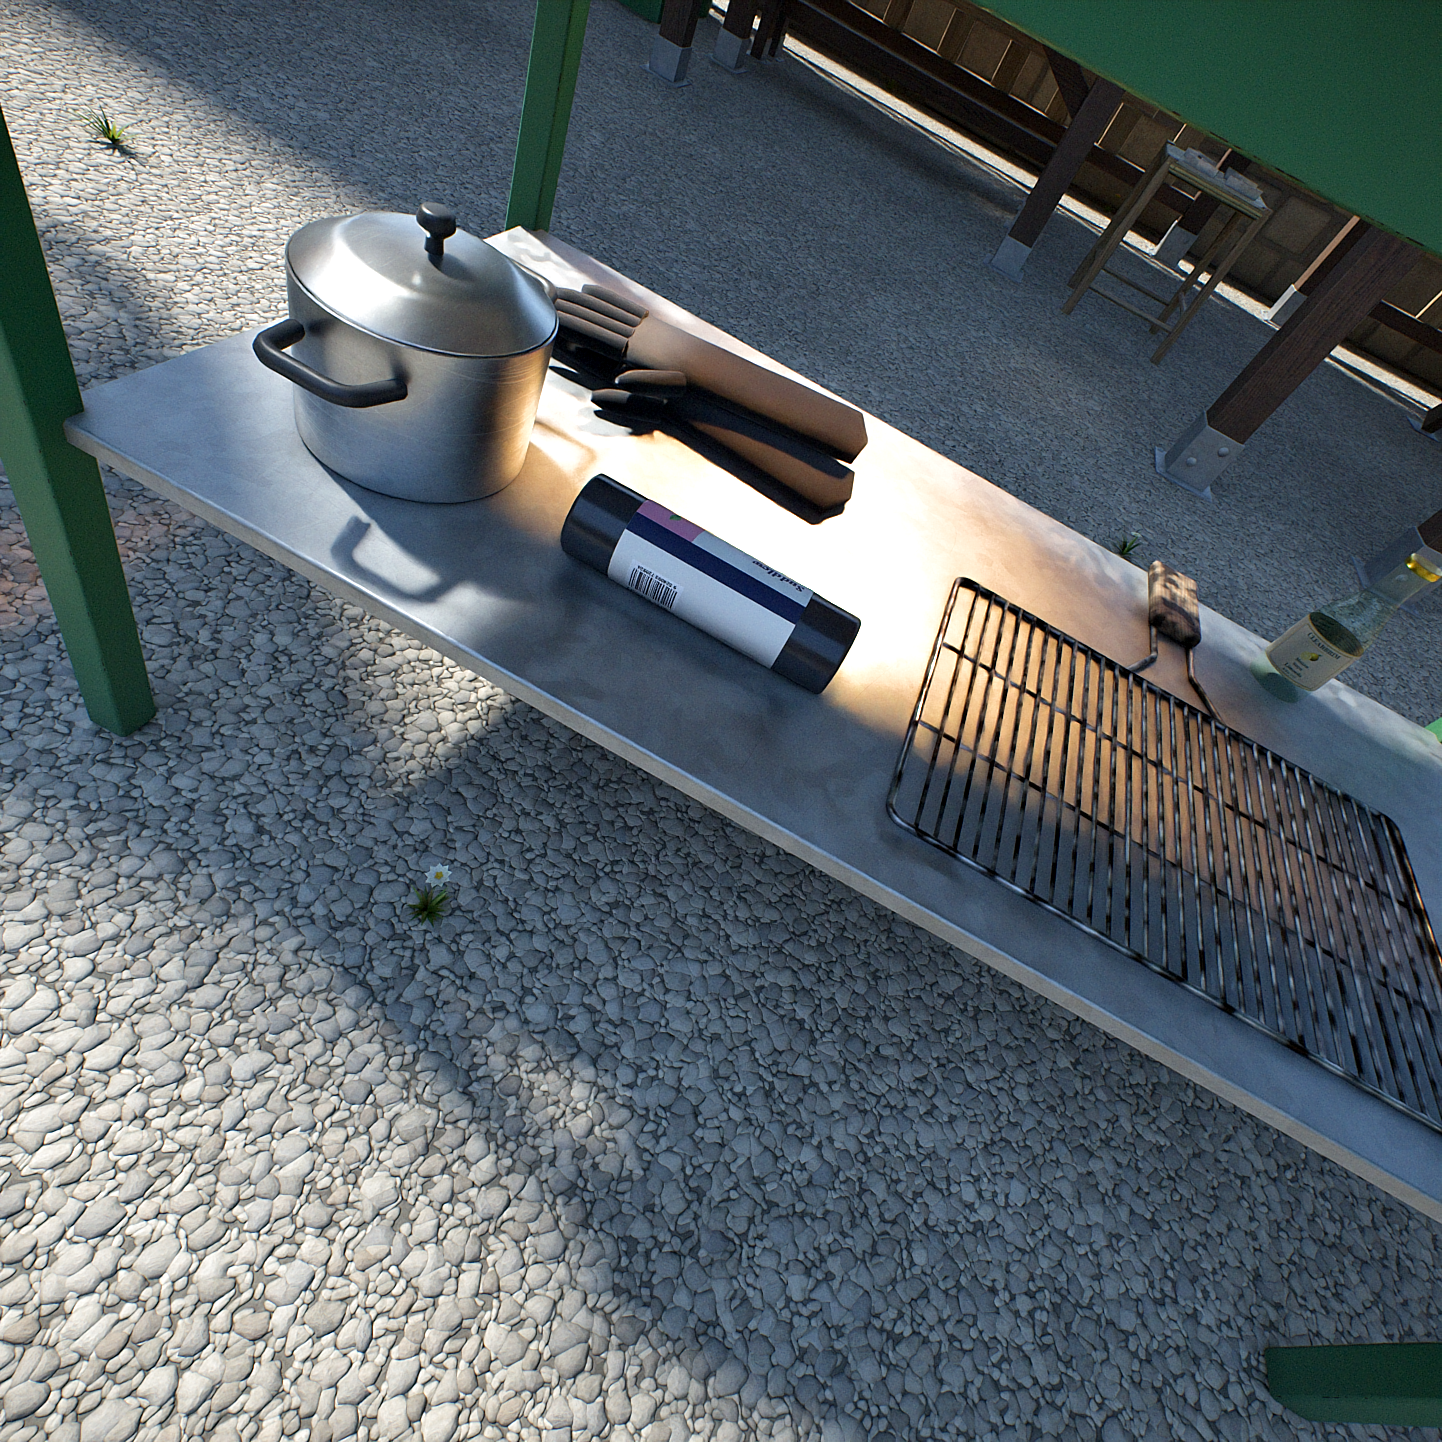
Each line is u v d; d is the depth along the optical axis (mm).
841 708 573
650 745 493
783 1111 693
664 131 2226
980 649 667
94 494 537
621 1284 577
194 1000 593
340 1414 491
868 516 746
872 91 3585
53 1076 541
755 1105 687
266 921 643
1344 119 219
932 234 2526
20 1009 557
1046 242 2988
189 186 1245
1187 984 518
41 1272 486
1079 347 2334
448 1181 579
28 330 448
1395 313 3359
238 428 537
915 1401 596
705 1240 612
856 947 820
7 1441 448
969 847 533
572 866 766
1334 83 216
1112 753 645
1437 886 696
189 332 1041
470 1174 586
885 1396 592
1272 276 3739
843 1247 642
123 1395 469
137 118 1309
